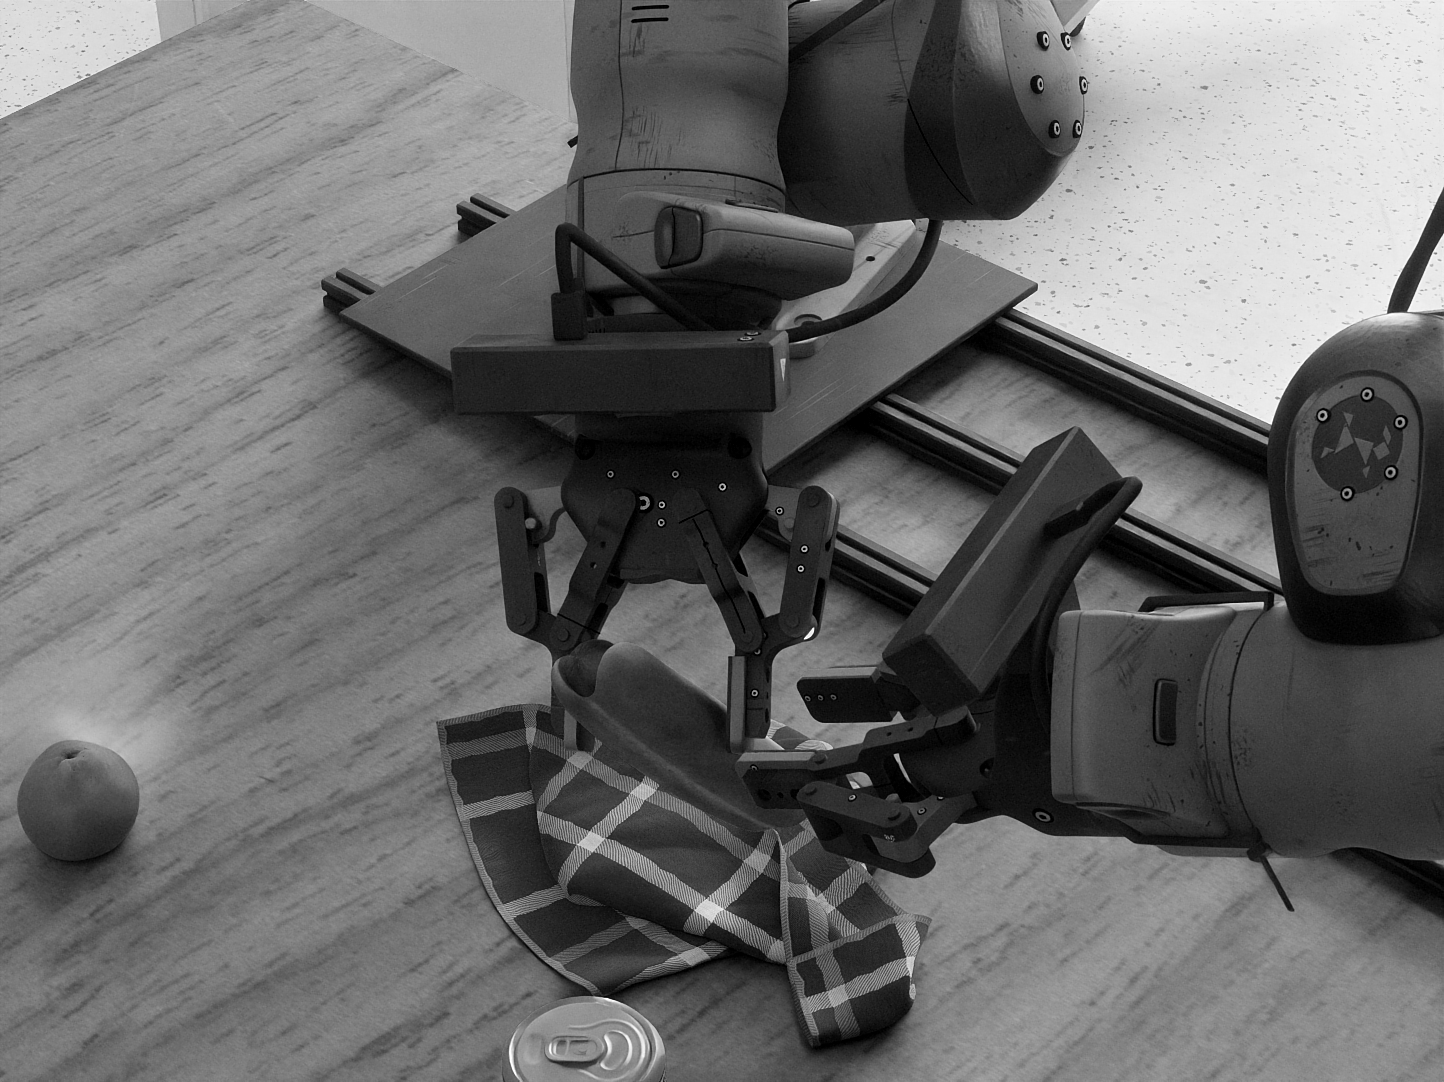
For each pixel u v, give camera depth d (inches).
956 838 57.77
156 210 76.05
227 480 67.06
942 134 47.72
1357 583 38.28
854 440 67.98
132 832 58.16
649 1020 54.16
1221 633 40.37
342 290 71.62
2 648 62.56
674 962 54.85
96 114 79.88
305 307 72.50
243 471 67.32
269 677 61.73
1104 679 39.16
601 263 44.72
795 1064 53.29
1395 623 38.15
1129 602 63.34
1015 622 40.86
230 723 60.63
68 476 67.24
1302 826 39.77
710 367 43.95
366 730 60.42
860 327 69.70
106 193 76.72
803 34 49.31
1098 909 56.23
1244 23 146.73
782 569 64.34
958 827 58.01
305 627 62.99
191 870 57.32
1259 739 39.46
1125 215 133.03
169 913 56.42
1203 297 127.82
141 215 75.87
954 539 65.09
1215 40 145.42
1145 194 134.40
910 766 43.74
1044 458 42.68
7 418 69.02
